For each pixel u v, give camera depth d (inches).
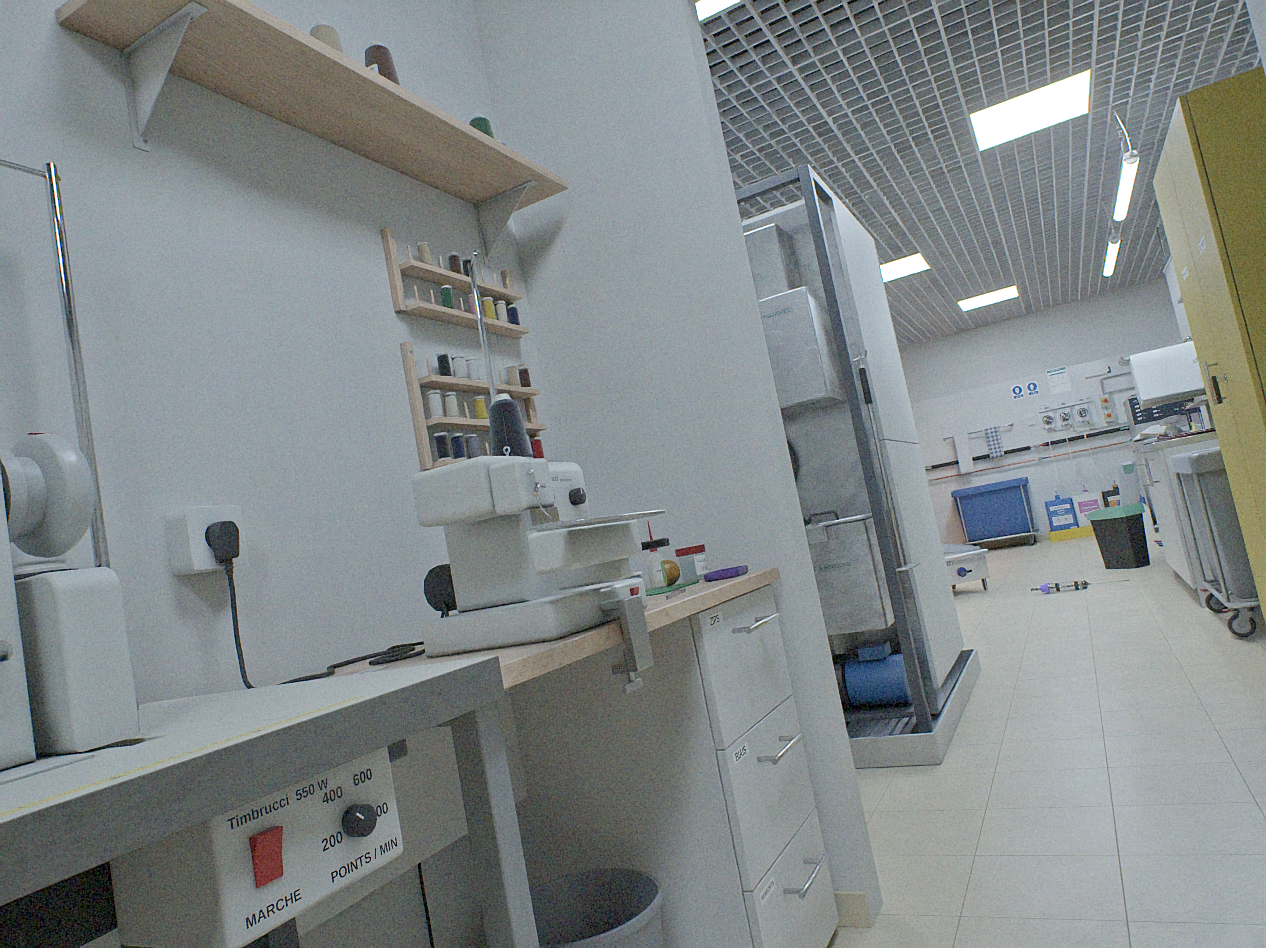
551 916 59.02
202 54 51.10
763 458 72.90
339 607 55.20
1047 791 90.46
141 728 30.34
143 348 46.94
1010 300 372.30
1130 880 68.33
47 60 45.54
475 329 75.07
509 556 47.25
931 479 428.18
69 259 40.71
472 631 44.52
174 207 50.57
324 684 33.83
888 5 133.31
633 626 45.91
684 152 76.11
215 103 54.91
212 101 54.73
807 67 147.24
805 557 73.64
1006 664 154.99
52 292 43.20
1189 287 129.82
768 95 154.55
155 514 45.54
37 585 26.45
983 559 262.21
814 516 122.32
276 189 57.97
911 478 142.73
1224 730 98.75
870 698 119.23
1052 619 191.72
